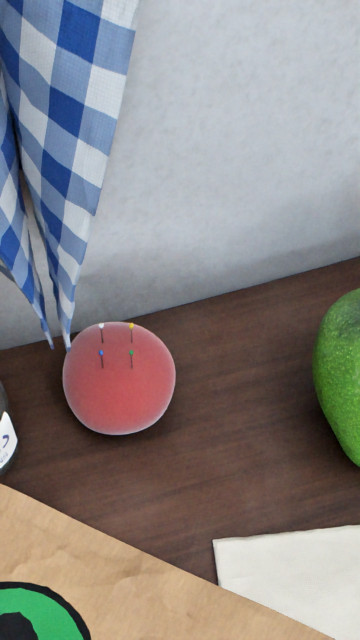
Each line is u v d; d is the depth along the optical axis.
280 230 0.479
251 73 0.376
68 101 0.261
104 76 0.254
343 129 0.424
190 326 0.478
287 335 0.477
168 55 0.355
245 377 0.469
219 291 0.514
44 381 0.466
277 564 0.433
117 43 0.246
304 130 0.416
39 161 0.286
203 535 0.440
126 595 0.427
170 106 0.378
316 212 0.475
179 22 0.344
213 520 0.442
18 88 0.268
